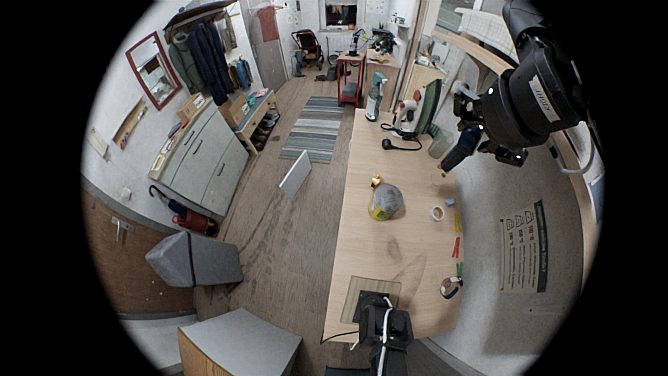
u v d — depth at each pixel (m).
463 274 0.348
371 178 0.495
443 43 1.968
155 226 0.529
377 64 1.315
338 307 0.317
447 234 0.404
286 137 1.760
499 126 0.079
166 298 0.409
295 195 1.410
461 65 0.377
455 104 0.149
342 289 0.342
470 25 0.126
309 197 1.403
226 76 0.957
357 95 1.806
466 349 0.147
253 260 1.110
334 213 1.336
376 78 0.448
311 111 1.990
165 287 0.457
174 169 0.606
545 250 0.081
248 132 1.382
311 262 1.137
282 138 1.754
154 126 0.455
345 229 0.420
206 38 0.494
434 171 0.512
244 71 1.203
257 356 0.383
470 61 0.315
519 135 0.059
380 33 1.417
